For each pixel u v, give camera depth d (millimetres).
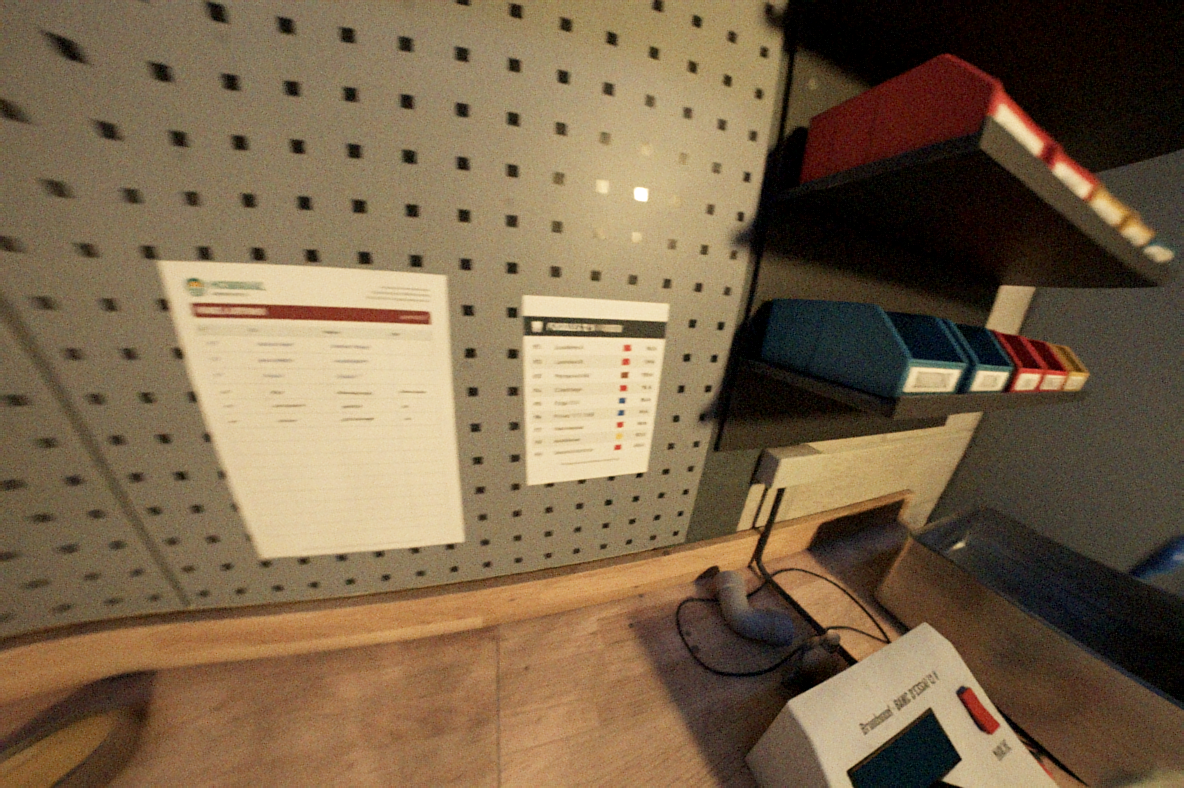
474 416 295
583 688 340
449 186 224
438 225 232
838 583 500
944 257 395
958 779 196
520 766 266
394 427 276
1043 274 366
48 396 188
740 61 245
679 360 338
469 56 197
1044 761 262
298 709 282
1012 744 217
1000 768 205
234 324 212
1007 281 454
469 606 379
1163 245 308
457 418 291
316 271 217
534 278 266
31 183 154
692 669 366
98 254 172
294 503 272
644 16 214
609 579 434
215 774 226
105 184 162
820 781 195
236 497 254
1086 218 211
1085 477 504
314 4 162
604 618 428
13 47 139
